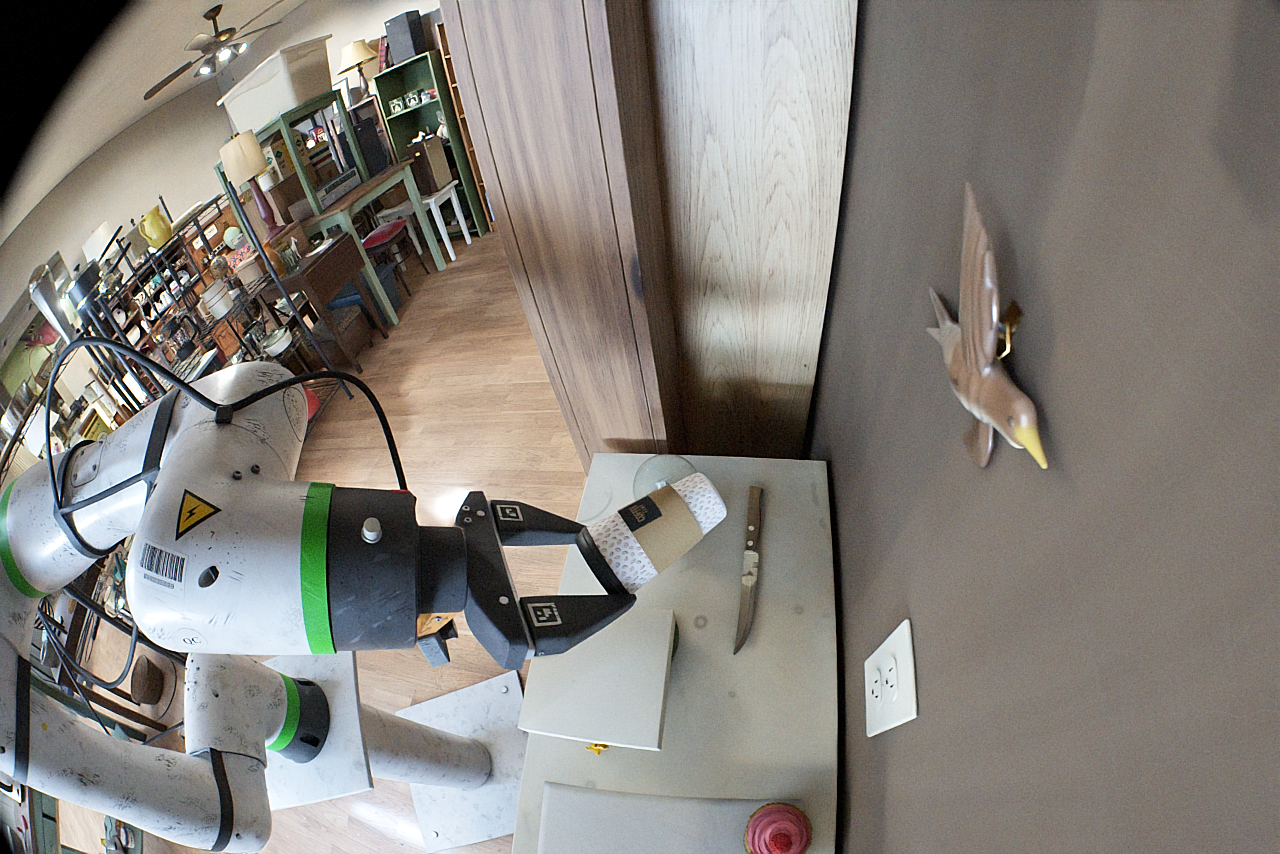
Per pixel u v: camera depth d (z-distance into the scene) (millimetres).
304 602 179
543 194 377
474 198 2797
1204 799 57
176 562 127
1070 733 123
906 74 245
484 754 1100
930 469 287
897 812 274
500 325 2252
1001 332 186
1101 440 123
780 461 647
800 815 377
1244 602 61
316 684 595
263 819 333
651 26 331
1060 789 120
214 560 144
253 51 1164
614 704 378
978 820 170
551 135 325
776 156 468
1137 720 92
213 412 179
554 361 567
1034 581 163
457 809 1032
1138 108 65
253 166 1131
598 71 275
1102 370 119
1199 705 70
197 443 161
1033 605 162
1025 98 122
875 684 354
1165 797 71
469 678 1261
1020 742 154
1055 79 98
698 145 463
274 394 229
